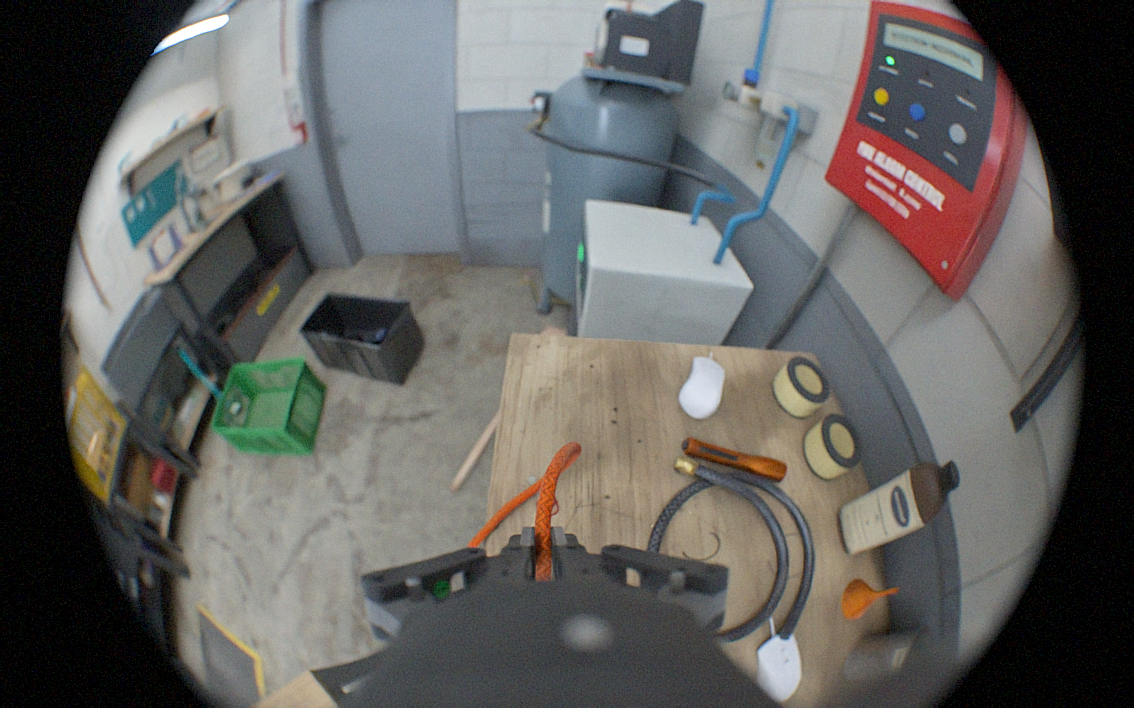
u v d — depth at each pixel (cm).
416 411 132.9
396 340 130.7
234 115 81.9
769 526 29.2
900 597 17.0
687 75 68.4
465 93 122.1
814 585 23.9
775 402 42.5
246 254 154.8
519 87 122.4
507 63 111.5
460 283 194.3
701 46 82.2
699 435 38.2
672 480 34.0
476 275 200.8
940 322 22.1
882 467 30.5
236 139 96.9
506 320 175.8
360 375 139.4
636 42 63.6
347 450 114.5
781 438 38.3
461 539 99.8
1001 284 10.3
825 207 45.2
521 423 37.4
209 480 79.2
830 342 46.5
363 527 94.6
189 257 70.9
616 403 40.5
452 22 88.7
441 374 147.8
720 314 71.7
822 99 37.0
